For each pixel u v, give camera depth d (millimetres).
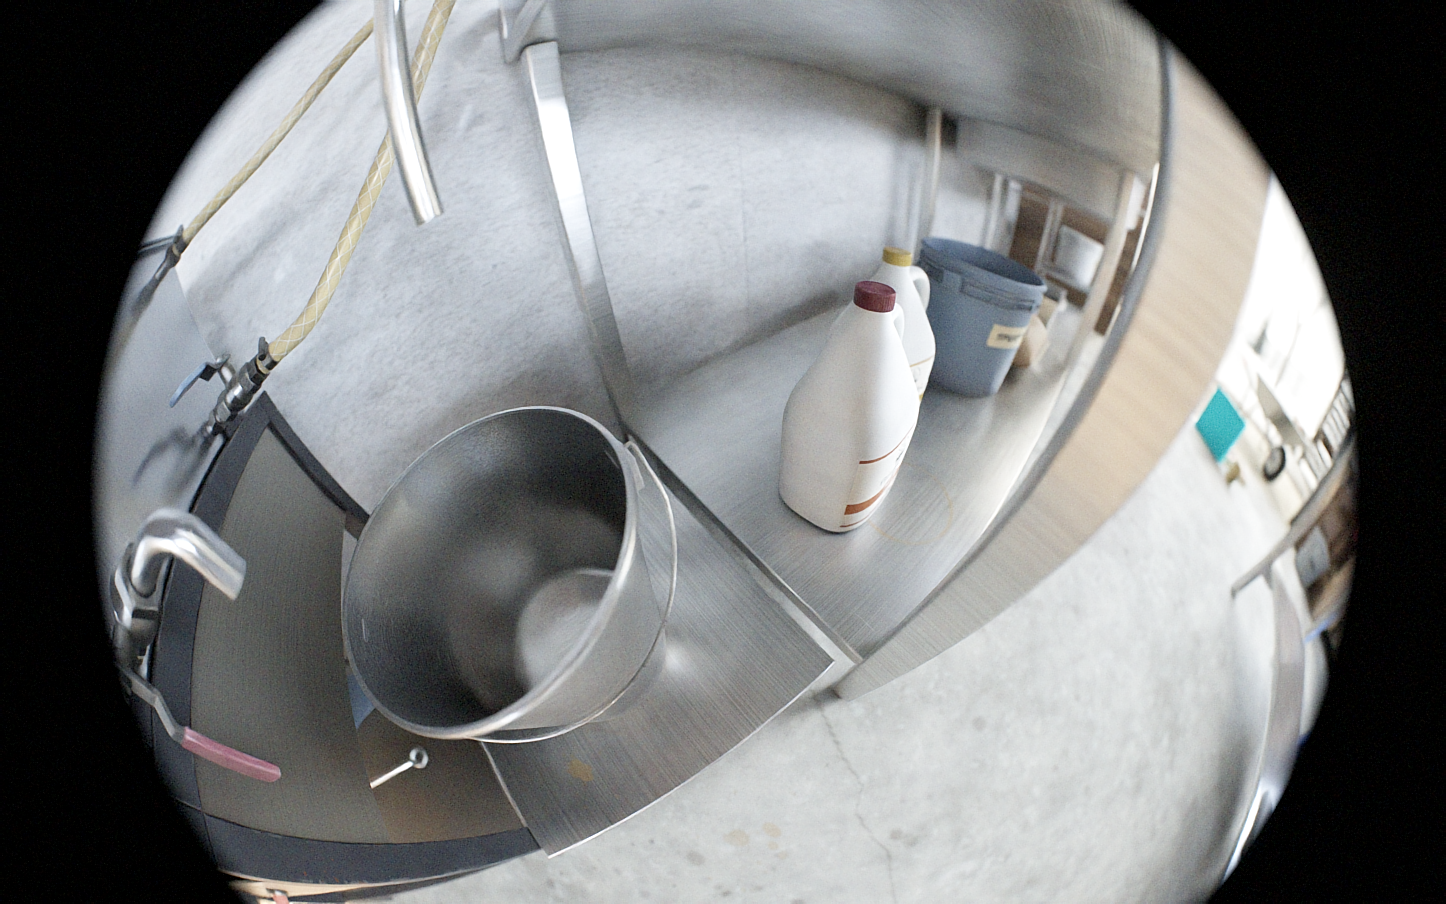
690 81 343
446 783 306
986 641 535
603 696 235
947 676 511
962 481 497
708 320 722
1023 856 257
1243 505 494
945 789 389
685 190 498
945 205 946
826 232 746
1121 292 1092
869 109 528
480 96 207
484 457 303
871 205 762
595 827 270
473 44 132
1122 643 445
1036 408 599
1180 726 248
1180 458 731
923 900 263
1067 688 435
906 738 459
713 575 462
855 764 446
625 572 184
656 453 576
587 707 225
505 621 375
